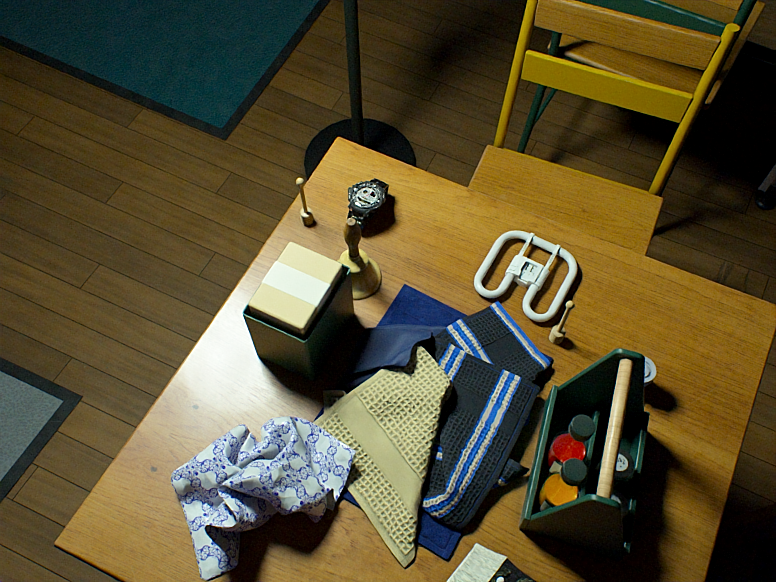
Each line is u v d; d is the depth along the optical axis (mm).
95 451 1867
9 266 2110
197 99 2390
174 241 2152
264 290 1046
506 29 2550
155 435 1108
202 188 2239
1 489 1821
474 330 1171
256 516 1008
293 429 1064
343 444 1067
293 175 2265
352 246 1133
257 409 1127
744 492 1830
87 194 2225
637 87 1507
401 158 2272
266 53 2484
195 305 2056
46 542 1770
